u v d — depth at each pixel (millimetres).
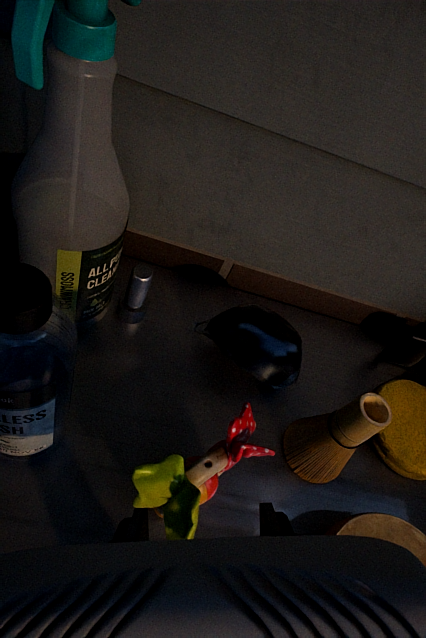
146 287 409
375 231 436
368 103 336
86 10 225
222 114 364
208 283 505
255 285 511
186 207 436
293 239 453
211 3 297
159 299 471
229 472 391
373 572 73
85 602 69
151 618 67
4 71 354
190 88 340
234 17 302
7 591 71
